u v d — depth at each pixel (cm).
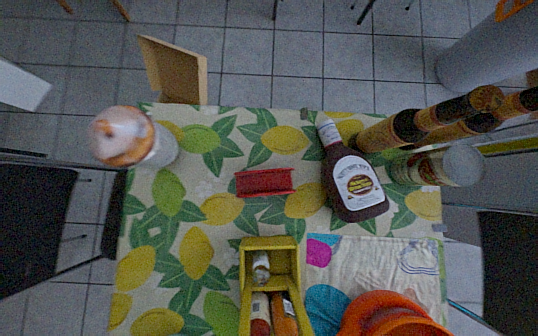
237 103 119.7
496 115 23.9
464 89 115.8
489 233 48.5
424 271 37.2
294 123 40.8
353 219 32.1
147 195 38.8
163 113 40.9
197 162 39.7
